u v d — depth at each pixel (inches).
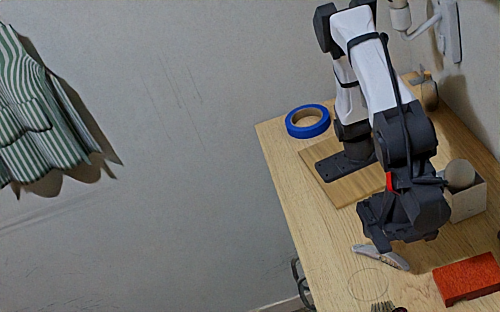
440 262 36.01
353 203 42.87
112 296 68.01
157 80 51.65
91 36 47.68
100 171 56.47
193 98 53.57
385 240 31.96
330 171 45.46
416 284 35.23
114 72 50.25
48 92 46.84
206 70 52.05
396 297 34.91
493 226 36.93
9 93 47.01
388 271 36.77
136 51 49.47
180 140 56.15
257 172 60.52
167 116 54.19
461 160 36.99
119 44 48.71
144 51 49.63
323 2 50.10
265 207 63.78
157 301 70.06
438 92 50.86
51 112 48.96
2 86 46.70
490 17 34.75
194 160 57.96
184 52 50.50
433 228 28.35
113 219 60.59
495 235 36.27
